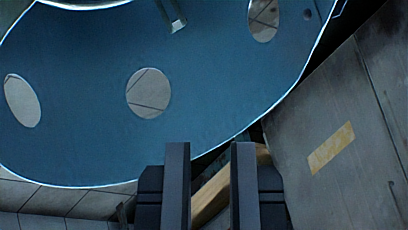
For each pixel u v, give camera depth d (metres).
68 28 0.577
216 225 3.324
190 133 0.559
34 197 3.120
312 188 2.817
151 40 0.583
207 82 0.566
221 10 0.572
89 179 0.536
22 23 0.558
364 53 2.736
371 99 2.706
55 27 0.572
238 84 0.556
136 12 0.590
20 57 0.544
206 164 3.392
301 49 0.520
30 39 0.556
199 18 0.578
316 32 0.501
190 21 0.580
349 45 2.774
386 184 2.647
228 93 0.558
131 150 0.555
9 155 0.496
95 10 0.588
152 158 0.555
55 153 0.530
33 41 0.557
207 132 0.557
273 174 0.252
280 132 2.918
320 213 2.789
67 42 0.572
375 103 2.696
